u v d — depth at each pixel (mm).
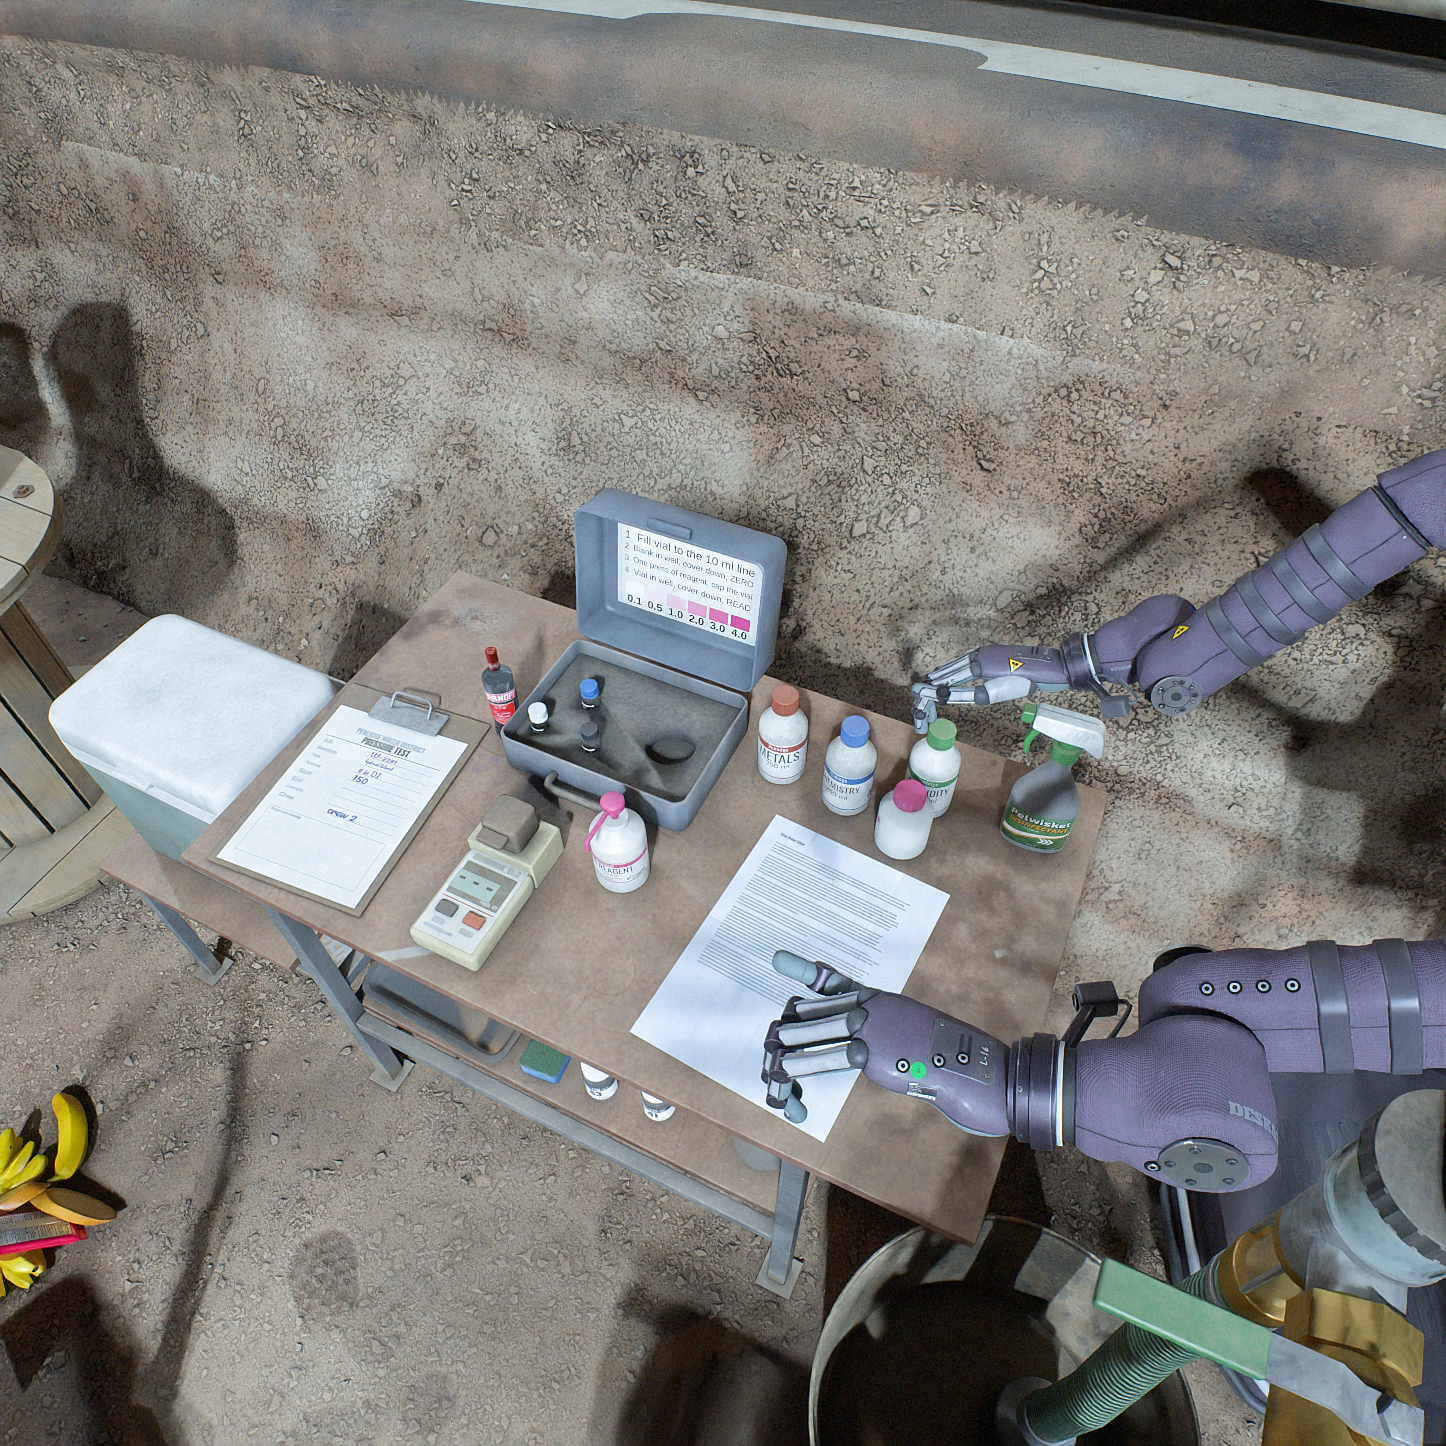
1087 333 1493
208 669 1477
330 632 2421
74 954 1983
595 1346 1543
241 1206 1675
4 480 1862
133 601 2634
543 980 1130
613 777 1271
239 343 2248
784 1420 1478
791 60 1465
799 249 1614
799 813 1281
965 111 1374
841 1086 1050
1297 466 1466
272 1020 1896
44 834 2111
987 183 1418
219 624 2532
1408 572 1466
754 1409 1487
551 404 2063
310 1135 1755
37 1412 1470
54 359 2574
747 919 1180
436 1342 1545
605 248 1750
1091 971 1886
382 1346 1540
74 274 2447
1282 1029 557
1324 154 1247
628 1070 1063
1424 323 1301
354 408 2194
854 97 1422
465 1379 1512
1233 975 569
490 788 1307
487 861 1191
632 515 1266
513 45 1584
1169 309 1425
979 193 1442
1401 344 1324
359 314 2073
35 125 2171
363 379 2163
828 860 1234
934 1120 1027
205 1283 1595
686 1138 1491
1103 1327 1392
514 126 1668
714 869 1226
